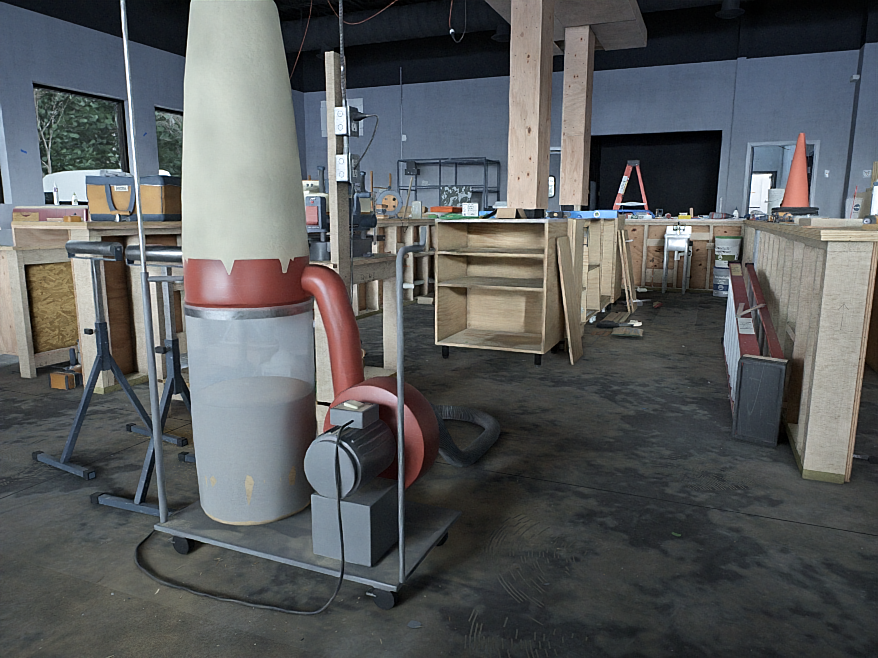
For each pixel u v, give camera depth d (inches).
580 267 187.18
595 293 231.00
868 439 112.48
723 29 377.13
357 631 60.17
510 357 175.86
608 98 408.30
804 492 90.82
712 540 77.29
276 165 66.23
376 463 63.79
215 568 70.74
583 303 205.59
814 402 93.36
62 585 67.39
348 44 381.75
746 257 286.72
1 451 105.06
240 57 63.37
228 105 63.46
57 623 61.15
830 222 111.66
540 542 76.65
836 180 367.42
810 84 364.75
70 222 132.01
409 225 272.23
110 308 144.60
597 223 226.69
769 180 782.53
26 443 108.79
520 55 175.52
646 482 93.99
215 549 74.74
